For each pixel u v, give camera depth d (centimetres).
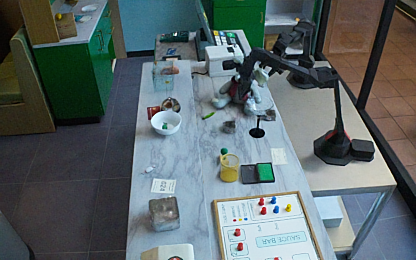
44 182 236.1
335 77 130.4
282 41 152.7
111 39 342.5
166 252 78.8
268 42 359.4
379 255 187.3
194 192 106.5
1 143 269.2
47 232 202.8
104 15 299.8
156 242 92.2
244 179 128.1
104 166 249.6
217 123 154.8
